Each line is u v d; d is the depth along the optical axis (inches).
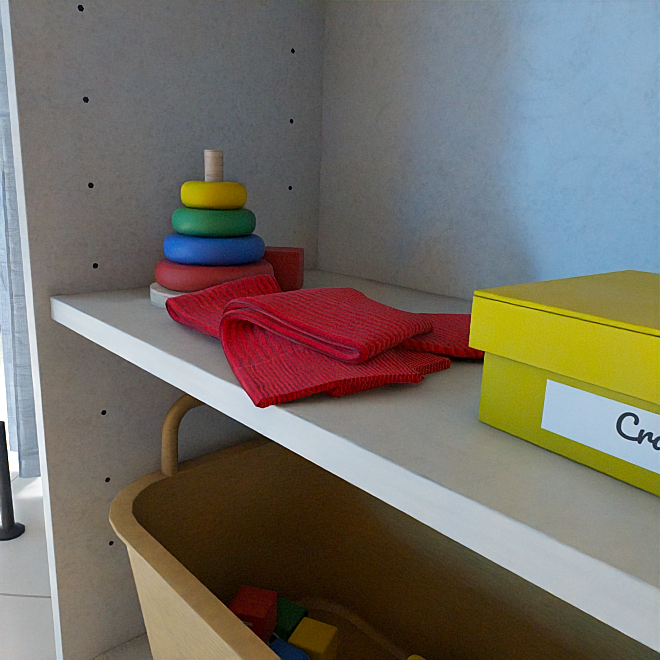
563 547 7.03
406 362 12.87
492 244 19.78
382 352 12.32
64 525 20.83
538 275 18.74
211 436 24.25
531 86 18.07
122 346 15.37
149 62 19.59
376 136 22.77
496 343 9.71
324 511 25.00
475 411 10.90
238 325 13.35
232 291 16.89
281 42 22.75
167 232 21.20
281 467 24.23
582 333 8.52
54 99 17.93
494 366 10.00
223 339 13.05
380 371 11.66
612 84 16.40
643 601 6.43
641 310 8.80
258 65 22.29
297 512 24.87
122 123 19.40
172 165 20.83
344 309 13.36
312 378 11.27
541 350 9.07
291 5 22.72
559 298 9.46
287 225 24.68
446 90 20.25
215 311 15.84
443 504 8.28
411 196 21.94
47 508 20.60
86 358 20.16
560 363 8.85
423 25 20.56
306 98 24.04
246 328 13.37
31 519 37.37
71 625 21.77
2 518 35.41
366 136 23.13
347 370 11.63
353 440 9.53
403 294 21.27
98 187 19.30
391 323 12.91
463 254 20.65
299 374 11.53
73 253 19.19
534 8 17.68
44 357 19.24
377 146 22.80
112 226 19.85
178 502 21.24
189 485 21.48
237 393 11.71
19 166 17.85
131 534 17.49
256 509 23.58
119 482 21.91
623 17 15.97
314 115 24.47
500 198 19.33
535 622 18.80
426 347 13.41
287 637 21.89
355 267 24.53
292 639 21.41
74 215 18.98
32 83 17.45
